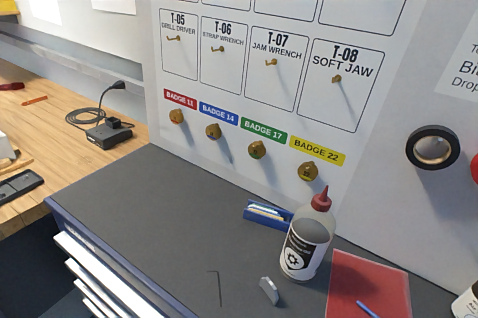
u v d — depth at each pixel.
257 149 0.573
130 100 1.067
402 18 0.358
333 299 0.462
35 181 0.738
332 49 0.423
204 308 0.435
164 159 0.754
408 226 0.481
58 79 1.327
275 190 0.621
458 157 0.392
